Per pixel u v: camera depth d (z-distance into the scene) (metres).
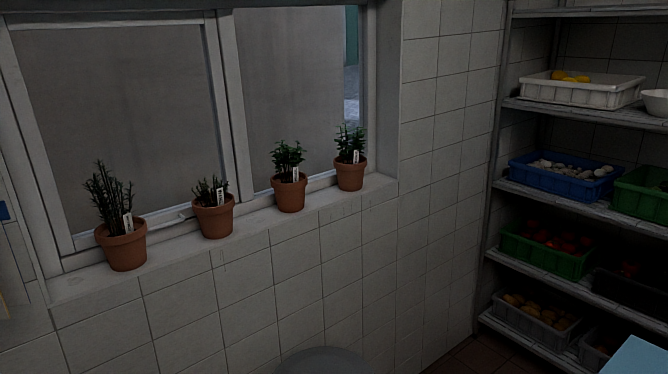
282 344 1.612
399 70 1.601
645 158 2.039
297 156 1.458
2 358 1.046
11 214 0.975
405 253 1.937
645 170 1.936
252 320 1.490
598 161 2.086
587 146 2.221
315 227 1.554
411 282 2.029
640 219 1.747
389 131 1.725
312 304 1.653
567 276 2.059
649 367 1.388
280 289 1.531
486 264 2.443
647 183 1.952
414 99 1.693
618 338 2.235
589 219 2.308
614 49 2.023
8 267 0.890
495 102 2.049
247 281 1.430
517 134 2.258
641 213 1.747
